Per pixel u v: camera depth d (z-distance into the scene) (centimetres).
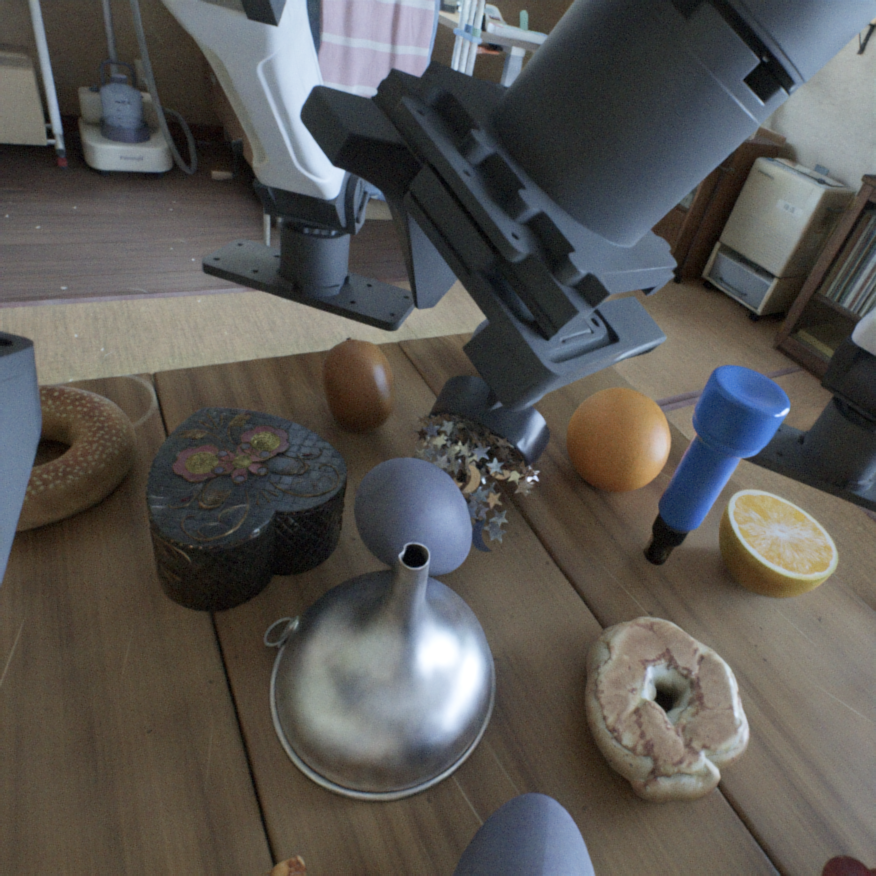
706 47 13.1
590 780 29.6
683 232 257.3
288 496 32.3
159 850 23.8
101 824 24.0
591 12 14.1
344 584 31.7
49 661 28.2
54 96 216.1
